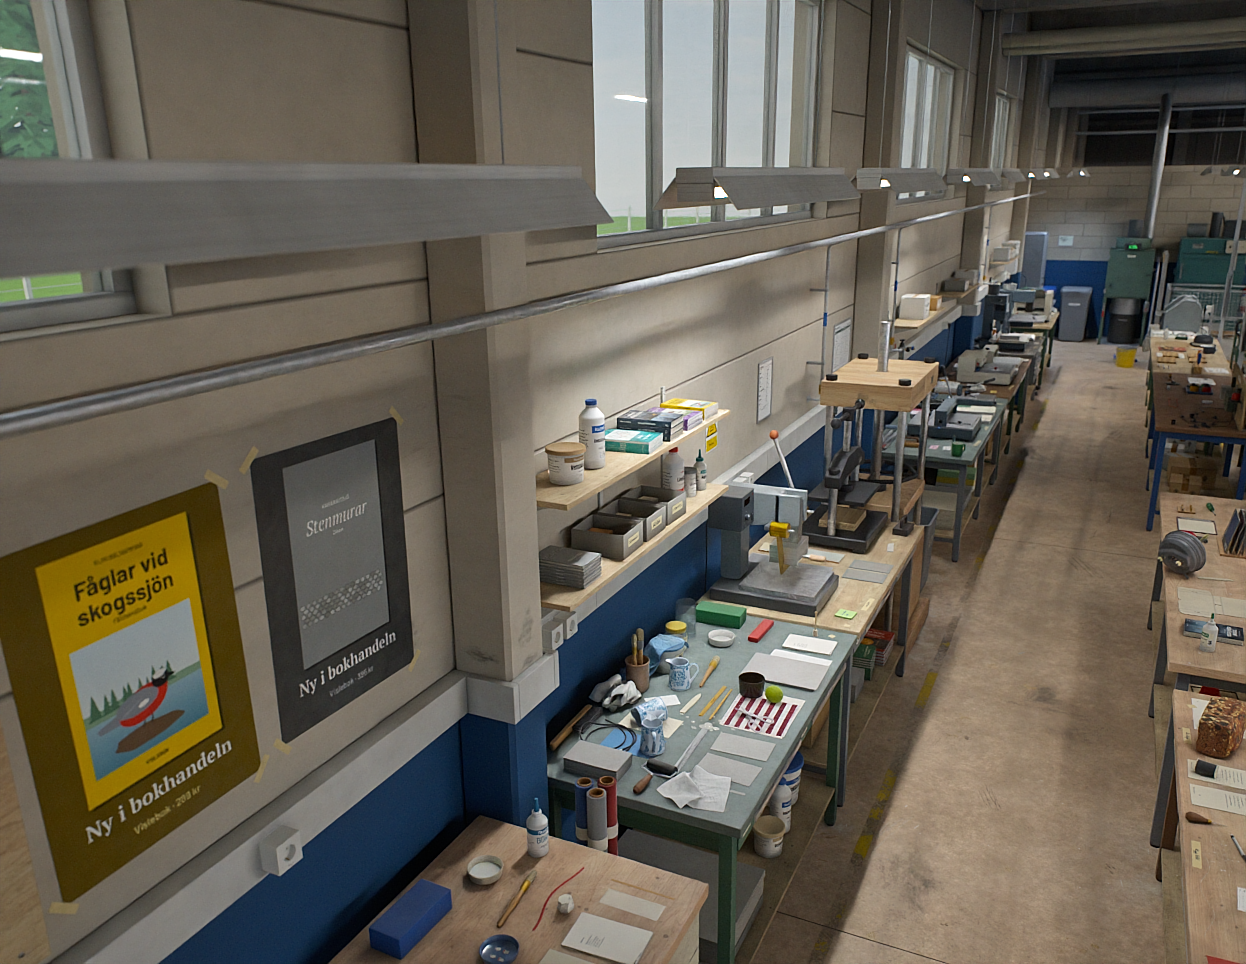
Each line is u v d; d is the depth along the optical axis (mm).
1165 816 4048
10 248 1057
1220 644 4191
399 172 1679
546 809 3240
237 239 1315
